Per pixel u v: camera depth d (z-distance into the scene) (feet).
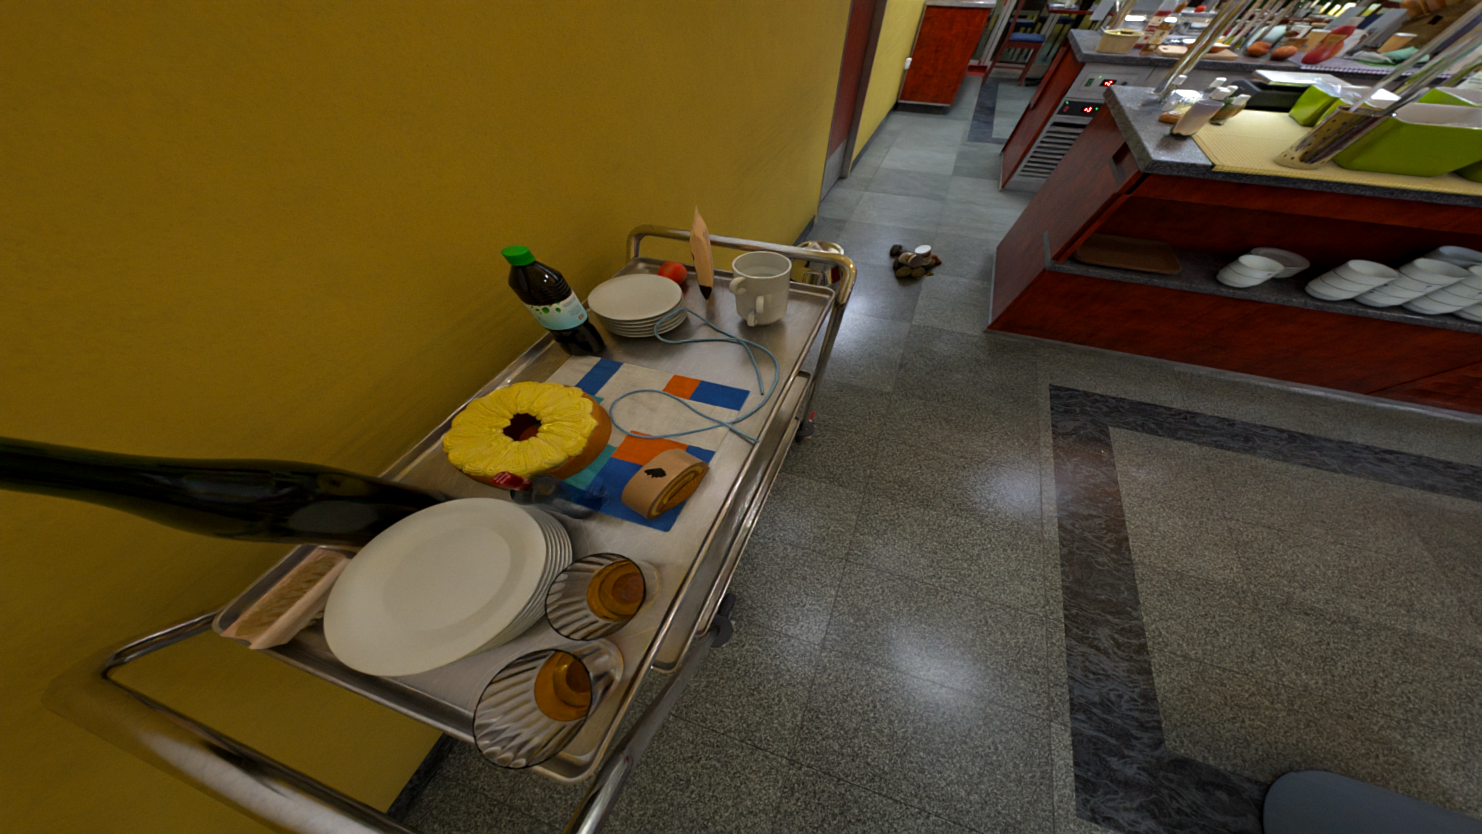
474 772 2.831
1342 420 4.929
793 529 3.989
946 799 2.760
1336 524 4.062
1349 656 3.322
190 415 1.088
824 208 8.542
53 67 0.755
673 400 1.691
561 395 1.502
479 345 1.853
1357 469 4.481
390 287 1.421
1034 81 15.235
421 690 1.049
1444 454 4.618
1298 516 4.115
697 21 2.416
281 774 0.803
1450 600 3.607
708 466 1.476
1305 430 4.826
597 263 2.401
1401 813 2.342
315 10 1.024
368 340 1.420
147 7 0.818
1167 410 5.012
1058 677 3.215
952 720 3.036
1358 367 4.726
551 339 1.922
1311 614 3.525
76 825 1.187
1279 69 6.176
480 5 1.353
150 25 0.828
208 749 0.817
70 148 0.799
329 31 1.060
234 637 1.033
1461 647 3.370
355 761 2.108
